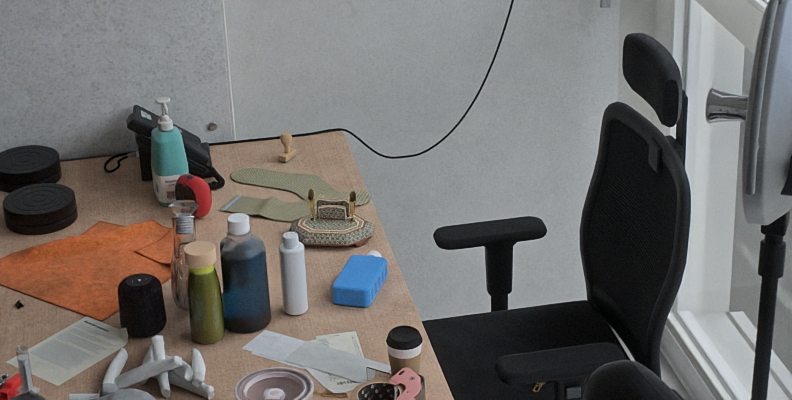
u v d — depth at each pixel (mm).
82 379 3122
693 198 4382
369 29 4142
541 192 4433
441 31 4180
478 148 4342
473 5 4166
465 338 3701
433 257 4457
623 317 3680
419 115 4269
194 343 3223
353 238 3541
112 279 3462
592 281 3814
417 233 4416
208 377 3110
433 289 4500
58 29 3886
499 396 3496
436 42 4191
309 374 3106
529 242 4493
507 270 3840
